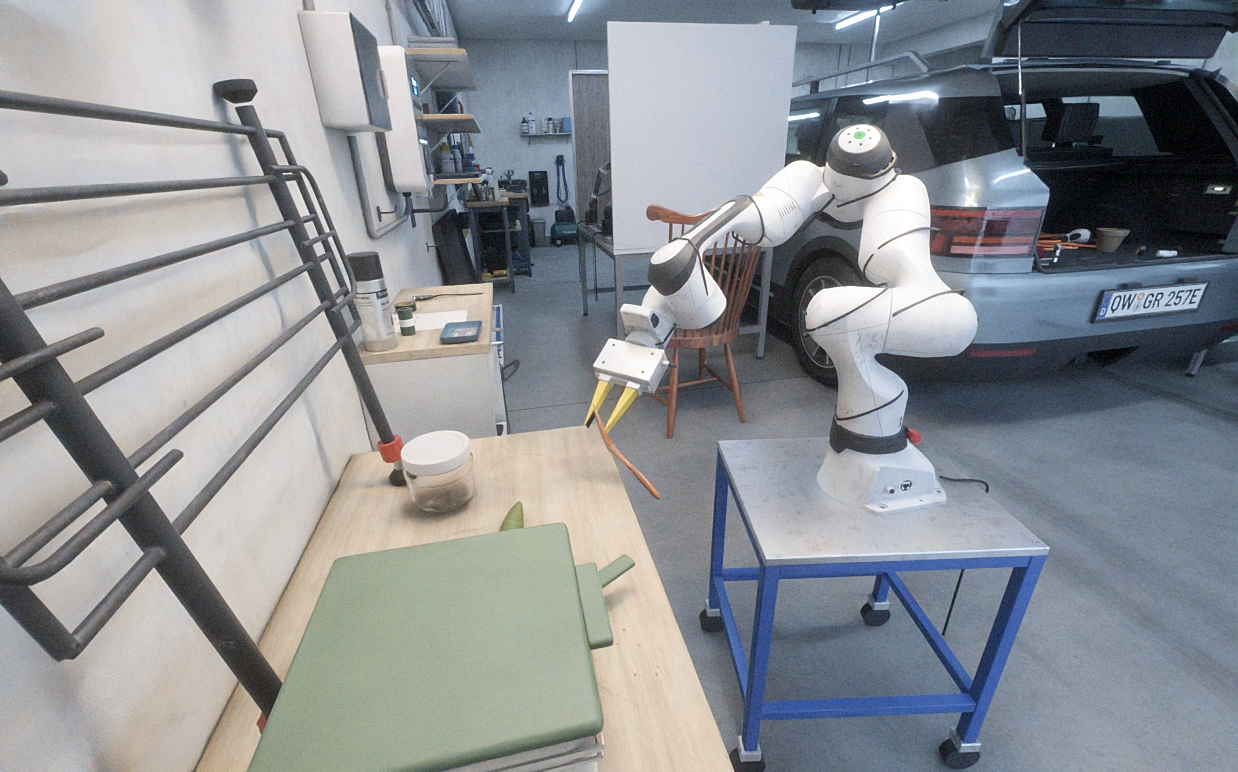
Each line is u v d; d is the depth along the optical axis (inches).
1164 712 45.04
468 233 188.36
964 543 33.04
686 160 103.29
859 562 32.70
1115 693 46.72
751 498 37.99
